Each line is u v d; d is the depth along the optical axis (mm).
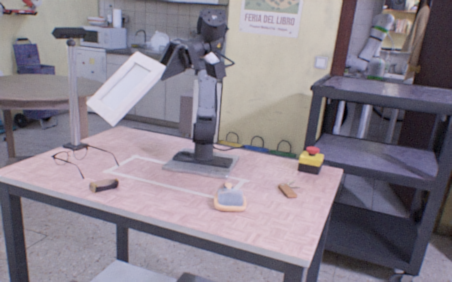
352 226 2354
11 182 1096
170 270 2130
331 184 1218
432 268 2331
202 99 1278
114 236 2405
